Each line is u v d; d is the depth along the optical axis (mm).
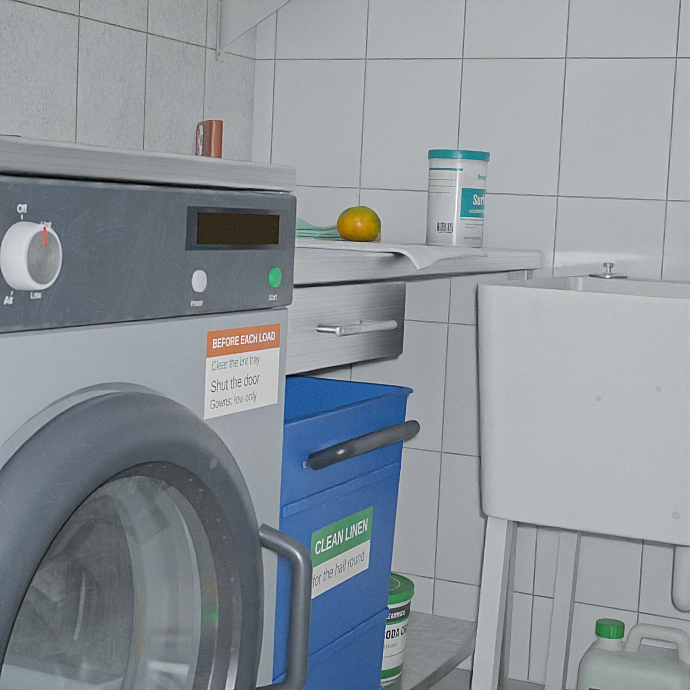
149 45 2440
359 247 1940
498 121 2578
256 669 1371
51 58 2195
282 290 1444
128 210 1176
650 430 1894
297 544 1353
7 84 2104
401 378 2697
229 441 1380
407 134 2657
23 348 1073
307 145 2750
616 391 1907
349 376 2745
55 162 1083
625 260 2494
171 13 2495
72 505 1071
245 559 1336
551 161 2540
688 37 2420
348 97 2705
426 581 2704
